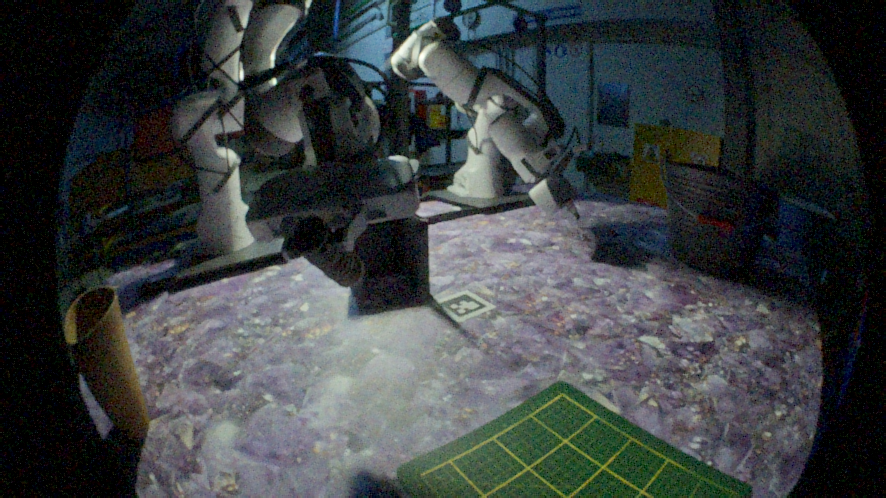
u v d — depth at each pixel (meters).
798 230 1.326
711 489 0.187
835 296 1.582
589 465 0.259
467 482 0.252
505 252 0.783
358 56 7.615
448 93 0.840
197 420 0.265
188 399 0.291
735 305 0.514
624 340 0.453
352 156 0.397
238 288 0.582
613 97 3.431
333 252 0.316
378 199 0.337
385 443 0.294
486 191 1.190
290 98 0.388
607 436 0.291
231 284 0.596
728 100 2.172
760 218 0.545
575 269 0.694
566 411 0.332
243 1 0.435
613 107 3.470
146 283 0.557
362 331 0.481
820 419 0.246
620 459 0.259
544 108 0.842
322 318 0.507
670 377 0.365
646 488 0.219
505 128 0.812
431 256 0.757
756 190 0.518
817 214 1.147
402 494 0.238
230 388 0.331
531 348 0.449
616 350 0.433
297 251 0.301
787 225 1.439
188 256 0.658
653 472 0.234
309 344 0.441
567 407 0.338
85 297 0.184
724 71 2.096
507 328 0.496
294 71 0.386
